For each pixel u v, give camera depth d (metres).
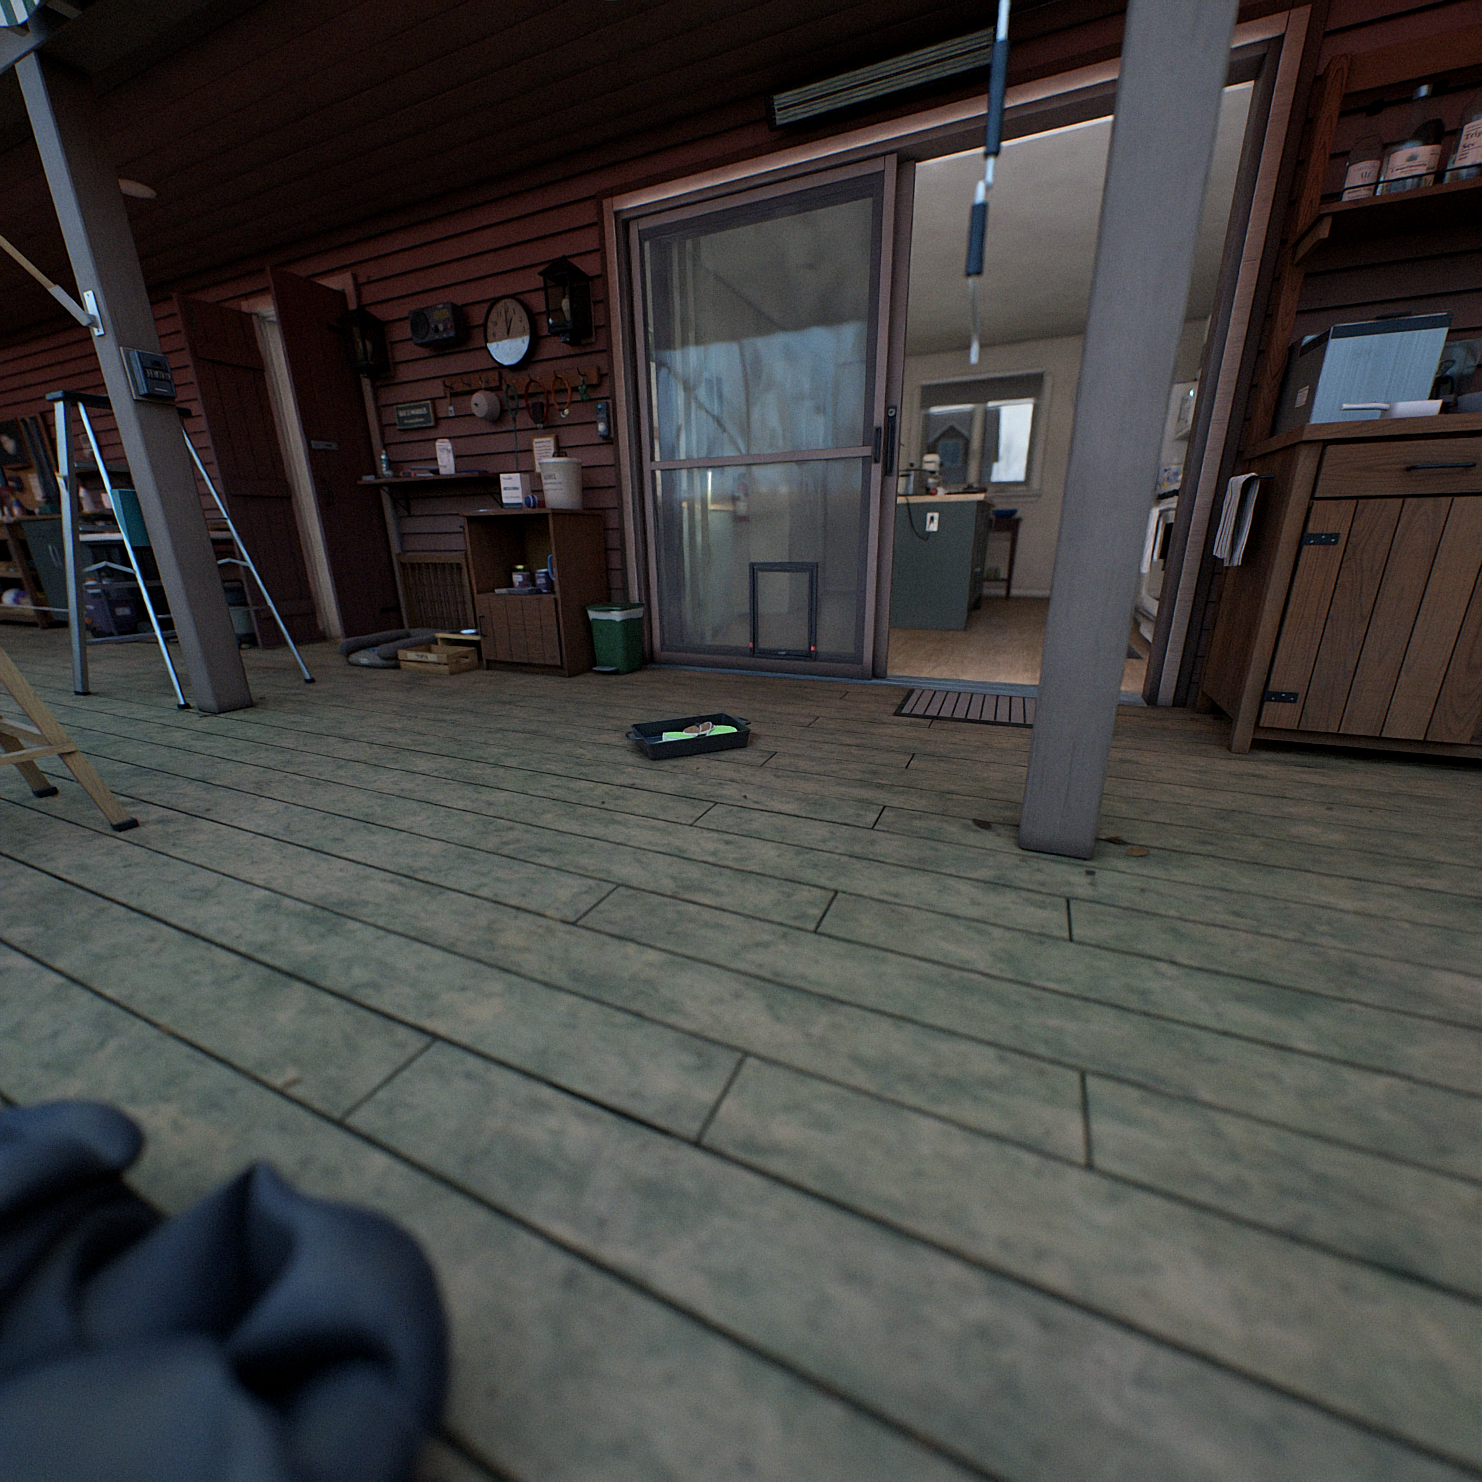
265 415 3.960
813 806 1.598
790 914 1.144
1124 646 1.175
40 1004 0.947
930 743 2.069
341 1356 0.438
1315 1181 0.662
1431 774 1.745
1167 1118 0.735
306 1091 0.789
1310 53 1.845
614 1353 0.531
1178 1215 0.631
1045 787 1.305
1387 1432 0.479
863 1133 0.722
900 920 1.121
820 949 1.046
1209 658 2.288
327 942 1.084
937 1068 0.810
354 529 3.716
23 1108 0.581
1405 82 1.746
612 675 3.175
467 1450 0.478
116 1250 0.488
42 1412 0.323
